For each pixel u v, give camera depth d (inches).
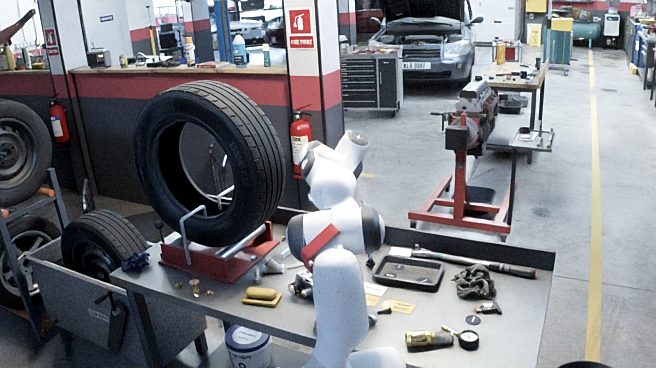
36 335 113.13
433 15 348.87
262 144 68.74
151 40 408.01
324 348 41.07
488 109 144.80
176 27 532.43
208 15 456.23
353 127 270.14
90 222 96.97
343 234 42.47
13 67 204.74
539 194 177.75
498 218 149.70
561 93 323.53
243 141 66.46
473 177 196.22
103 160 191.36
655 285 120.53
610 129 245.75
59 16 173.38
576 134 240.40
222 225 73.47
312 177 50.02
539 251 70.52
